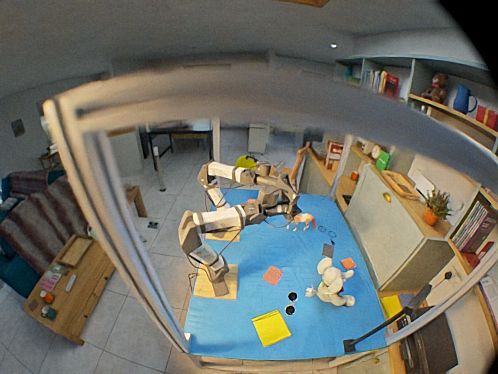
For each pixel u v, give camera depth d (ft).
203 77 0.346
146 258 1.007
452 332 1.432
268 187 2.253
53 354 3.927
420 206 2.513
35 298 4.024
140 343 4.634
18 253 4.413
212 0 3.502
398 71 2.998
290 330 2.444
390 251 2.802
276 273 3.179
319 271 2.823
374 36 3.386
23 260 4.452
